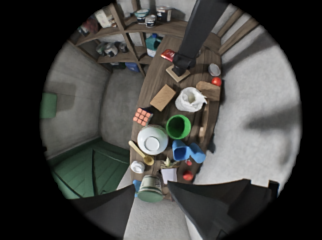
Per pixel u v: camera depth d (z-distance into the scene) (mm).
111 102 1007
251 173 107
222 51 290
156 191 241
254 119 153
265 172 66
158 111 318
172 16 225
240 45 163
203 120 319
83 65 366
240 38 136
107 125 1034
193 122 346
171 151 346
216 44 303
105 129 1033
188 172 334
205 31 69
